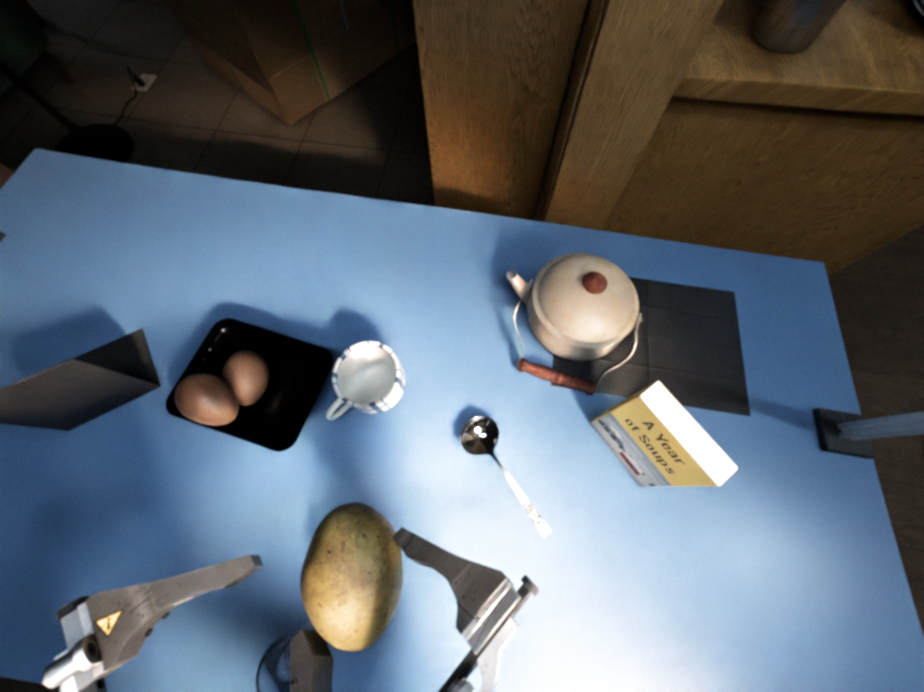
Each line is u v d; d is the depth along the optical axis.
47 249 0.643
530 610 0.461
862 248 0.948
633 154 0.613
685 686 0.438
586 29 0.537
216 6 1.401
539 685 0.435
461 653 0.444
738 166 0.778
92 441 0.527
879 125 0.673
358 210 0.687
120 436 0.530
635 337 0.528
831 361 0.592
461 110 0.769
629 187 0.868
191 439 0.530
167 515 0.494
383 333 0.596
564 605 0.464
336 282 0.629
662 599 0.468
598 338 0.493
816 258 1.002
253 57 1.483
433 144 0.857
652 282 0.640
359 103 1.808
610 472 0.523
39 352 0.575
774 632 0.459
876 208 0.833
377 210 0.687
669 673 0.442
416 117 1.778
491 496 0.509
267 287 0.623
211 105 1.783
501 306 0.618
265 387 0.537
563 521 0.499
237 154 1.671
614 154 0.618
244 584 0.466
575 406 0.558
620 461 0.527
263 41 1.451
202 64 1.890
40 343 0.580
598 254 0.659
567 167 0.656
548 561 0.481
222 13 1.408
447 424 0.544
